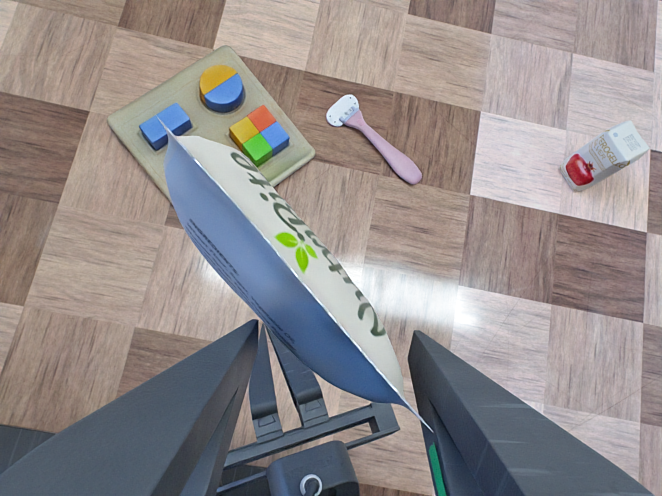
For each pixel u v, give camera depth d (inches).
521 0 28.12
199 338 22.17
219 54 24.45
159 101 23.54
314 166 24.56
